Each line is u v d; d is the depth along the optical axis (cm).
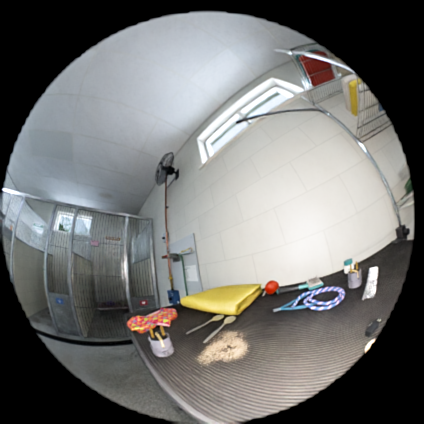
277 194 57.8
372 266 10.6
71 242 86.8
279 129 57.1
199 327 24.4
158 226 174.3
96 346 40.3
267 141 63.9
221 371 8.1
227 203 83.1
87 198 196.7
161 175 140.0
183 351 14.2
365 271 12.4
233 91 88.7
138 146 139.1
